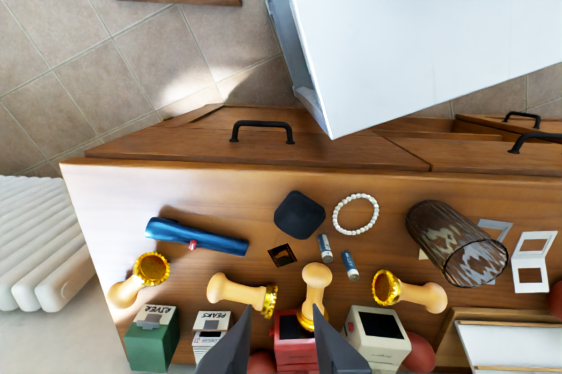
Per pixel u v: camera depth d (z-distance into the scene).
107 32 0.960
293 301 0.419
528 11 0.227
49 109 1.082
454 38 0.236
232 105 0.936
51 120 1.102
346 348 0.158
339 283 0.401
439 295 0.364
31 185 0.978
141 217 0.352
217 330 0.396
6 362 0.501
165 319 0.401
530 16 0.228
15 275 0.555
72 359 0.511
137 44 0.976
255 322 0.442
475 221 0.351
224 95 1.052
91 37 0.967
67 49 0.985
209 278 0.399
